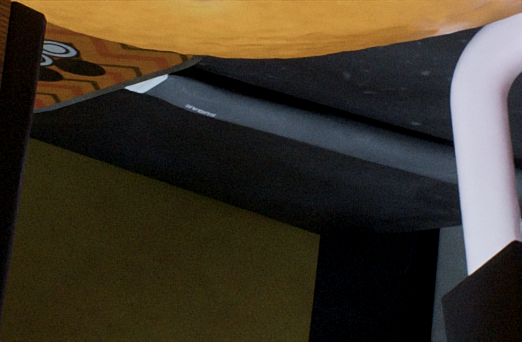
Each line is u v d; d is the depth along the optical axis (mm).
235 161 327
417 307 407
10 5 66
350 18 102
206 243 362
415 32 106
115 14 106
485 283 79
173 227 356
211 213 365
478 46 178
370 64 258
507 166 173
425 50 248
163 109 298
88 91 225
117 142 325
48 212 334
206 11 104
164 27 107
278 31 106
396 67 258
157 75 213
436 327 403
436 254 415
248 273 369
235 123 279
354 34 105
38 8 109
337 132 281
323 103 282
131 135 318
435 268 414
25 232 329
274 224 377
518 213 172
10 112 62
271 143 311
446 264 407
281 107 276
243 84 277
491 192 171
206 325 358
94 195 343
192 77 269
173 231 356
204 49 113
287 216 368
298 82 272
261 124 277
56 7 107
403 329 402
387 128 291
